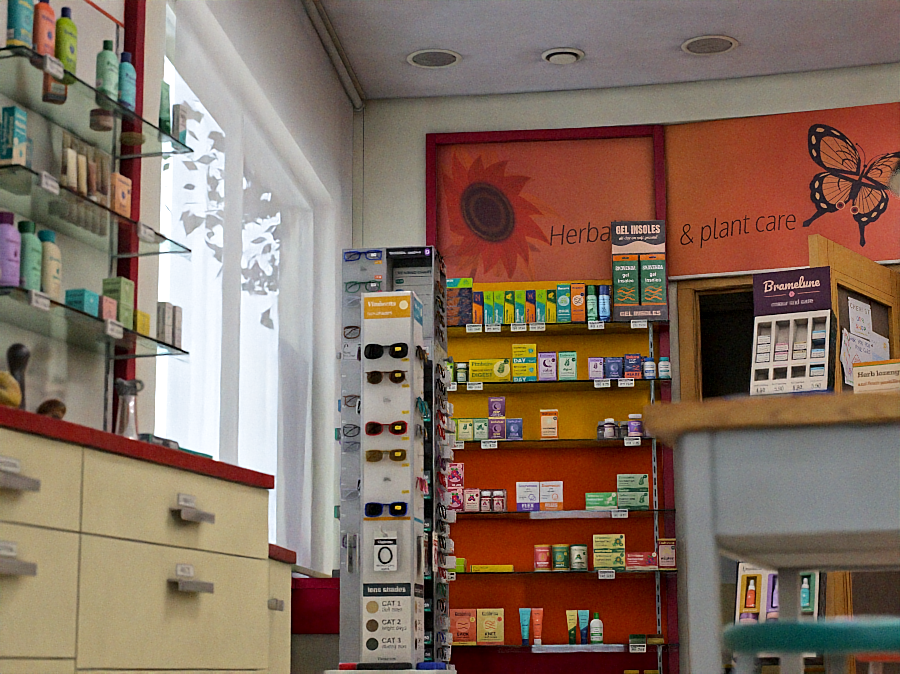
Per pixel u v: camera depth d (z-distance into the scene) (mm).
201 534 3914
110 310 4039
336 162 7490
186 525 3847
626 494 7355
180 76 4894
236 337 5506
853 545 2429
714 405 2161
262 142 5975
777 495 2149
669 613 7440
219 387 5262
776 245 7606
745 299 10949
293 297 6456
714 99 7786
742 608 5659
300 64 6714
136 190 4524
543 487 7397
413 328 5488
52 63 3792
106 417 4374
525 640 7287
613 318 7528
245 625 4103
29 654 3212
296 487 6420
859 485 2121
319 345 6969
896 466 2111
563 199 7867
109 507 3528
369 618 5340
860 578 6737
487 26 7145
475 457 7691
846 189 7555
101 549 3487
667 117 7819
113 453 3570
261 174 5946
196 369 4990
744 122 7749
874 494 2113
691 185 7773
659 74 7729
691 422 2167
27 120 4110
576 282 7790
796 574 2919
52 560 3309
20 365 3417
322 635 6481
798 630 1673
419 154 7972
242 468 4107
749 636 1723
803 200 7605
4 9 4045
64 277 4226
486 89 7914
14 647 3166
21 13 3754
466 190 7923
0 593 3134
